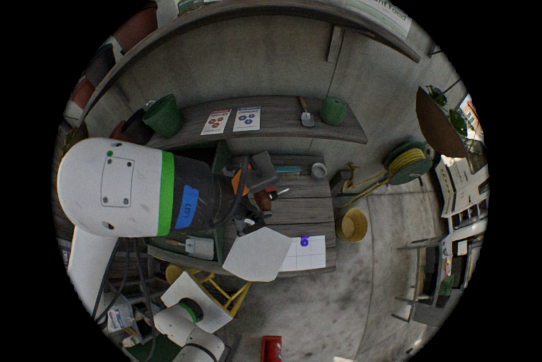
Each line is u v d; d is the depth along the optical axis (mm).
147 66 191
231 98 415
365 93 353
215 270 533
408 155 482
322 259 548
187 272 498
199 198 130
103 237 78
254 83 378
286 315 1038
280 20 160
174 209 107
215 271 531
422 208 1410
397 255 1185
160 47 152
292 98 406
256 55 276
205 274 1223
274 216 634
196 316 359
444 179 1100
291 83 377
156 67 215
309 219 625
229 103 401
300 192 677
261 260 555
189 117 386
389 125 467
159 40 77
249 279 526
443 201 1398
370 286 1080
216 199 163
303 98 408
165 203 97
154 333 63
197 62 262
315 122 355
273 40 226
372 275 1139
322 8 54
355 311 963
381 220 1410
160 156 101
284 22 165
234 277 1227
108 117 274
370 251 1269
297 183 696
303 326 958
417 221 1333
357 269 1201
